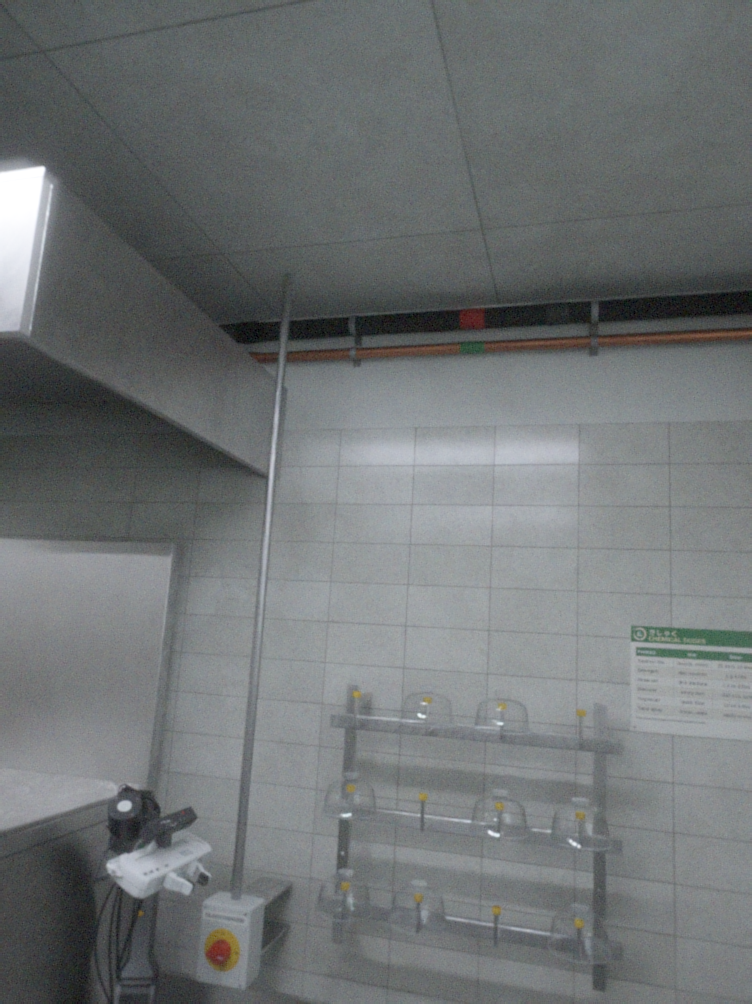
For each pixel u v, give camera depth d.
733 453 1.640
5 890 1.337
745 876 1.485
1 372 1.837
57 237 1.096
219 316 2.023
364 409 1.899
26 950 1.390
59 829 1.475
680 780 1.548
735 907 1.480
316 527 1.874
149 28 1.062
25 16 1.054
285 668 1.827
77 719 1.867
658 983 1.491
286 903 1.720
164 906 1.797
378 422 1.882
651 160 1.280
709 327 1.705
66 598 1.942
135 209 1.527
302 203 1.470
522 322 1.770
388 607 1.785
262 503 1.928
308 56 1.096
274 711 1.814
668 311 1.676
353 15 1.019
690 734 1.556
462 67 1.099
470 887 1.619
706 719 1.553
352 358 1.896
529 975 1.556
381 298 1.858
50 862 1.451
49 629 1.938
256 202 1.476
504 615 1.708
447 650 1.728
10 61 1.141
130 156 1.355
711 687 1.562
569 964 1.540
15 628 1.967
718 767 1.534
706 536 1.623
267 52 1.093
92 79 1.169
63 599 1.944
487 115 1.195
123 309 1.256
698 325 1.712
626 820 1.561
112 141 1.316
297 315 1.987
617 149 1.257
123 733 1.825
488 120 1.207
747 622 1.570
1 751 1.909
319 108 1.203
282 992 1.685
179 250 1.682
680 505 1.650
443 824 1.522
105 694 1.859
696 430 1.670
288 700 1.809
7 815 1.432
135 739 1.814
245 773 1.552
